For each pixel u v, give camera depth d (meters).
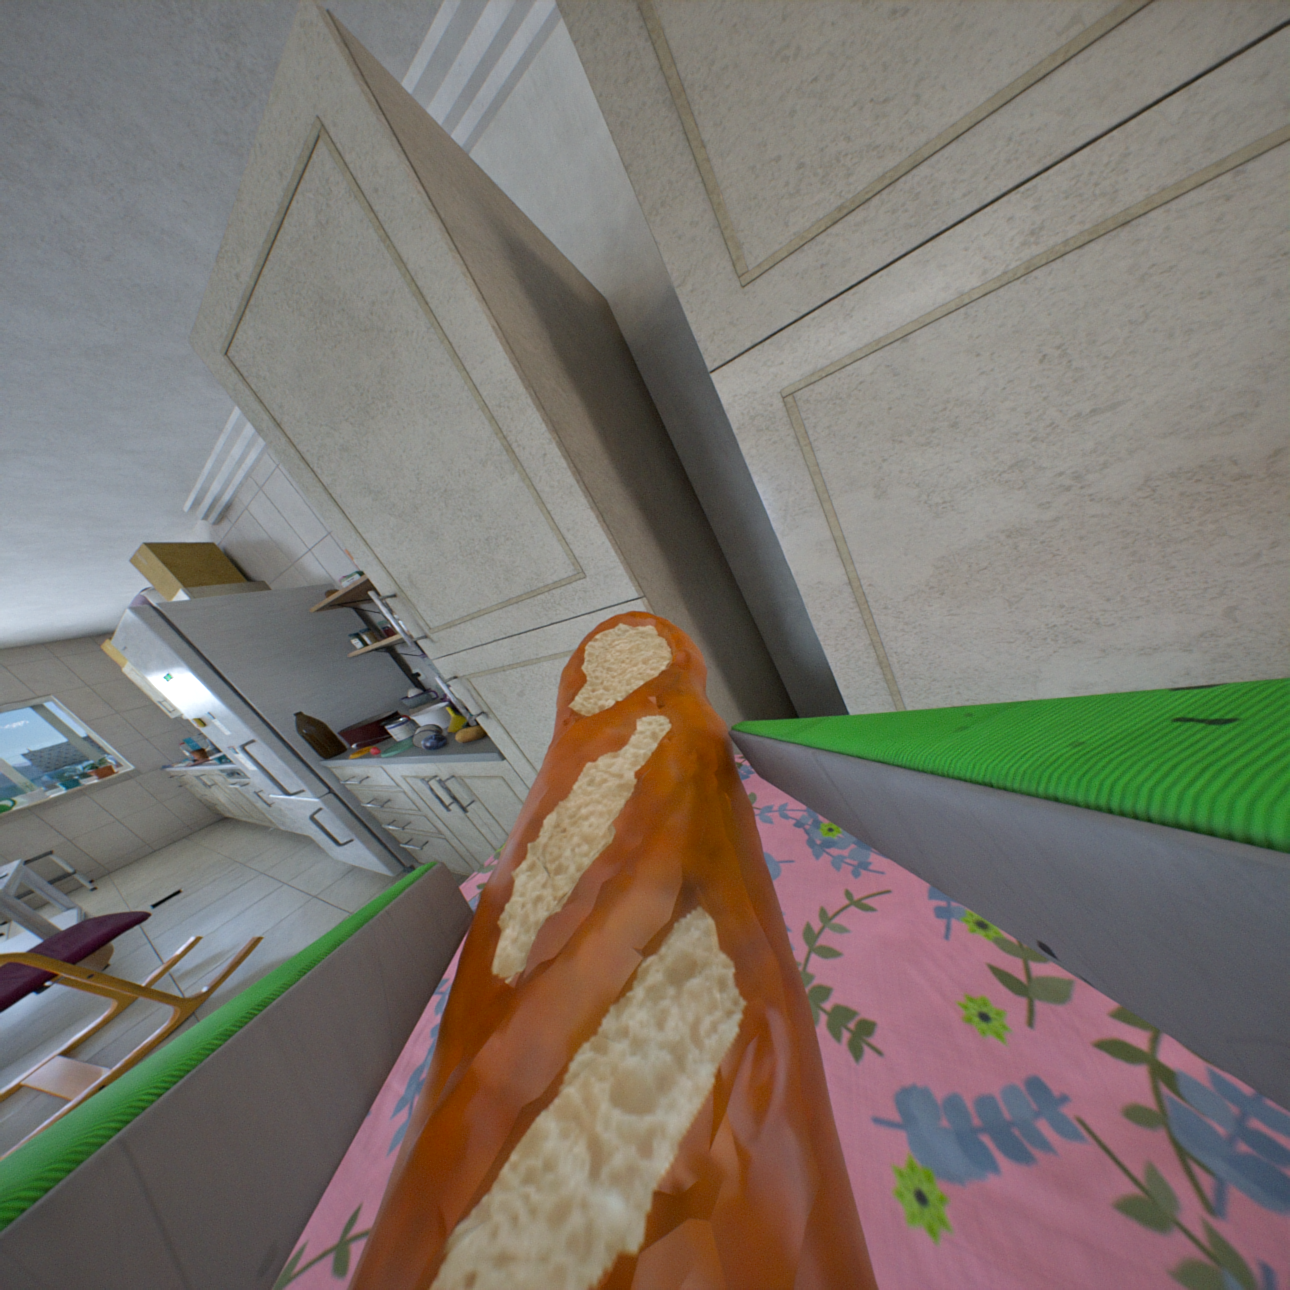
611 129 0.388
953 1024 0.210
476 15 0.681
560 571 0.574
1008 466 0.393
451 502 0.593
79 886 3.079
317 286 0.503
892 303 0.370
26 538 1.790
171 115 0.700
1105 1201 0.148
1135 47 0.266
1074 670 0.456
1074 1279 0.136
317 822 1.515
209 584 2.022
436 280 0.439
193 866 2.748
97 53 0.615
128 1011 1.446
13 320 0.934
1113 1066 0.179
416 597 0.746
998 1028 0.203
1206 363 0.317
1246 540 0.355
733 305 0.417
